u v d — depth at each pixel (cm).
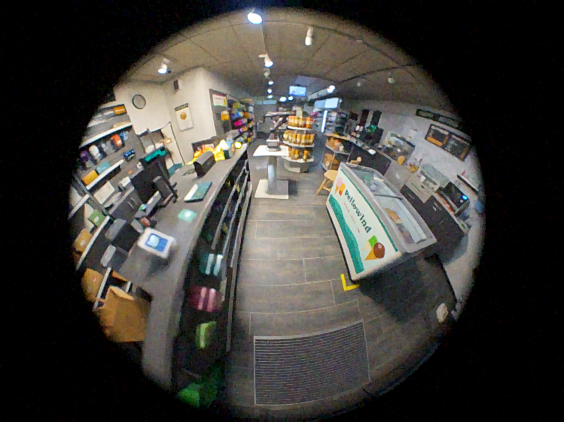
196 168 78.9
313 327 79.5
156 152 38.7
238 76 182.7
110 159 55.6
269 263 127.7
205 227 77.3
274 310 92.7
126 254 31.8
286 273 120.0
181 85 104.1
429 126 84.5
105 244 56.4
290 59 108.5
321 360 54.4
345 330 72.6
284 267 124.8
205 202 61.2
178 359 15.2
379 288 97.2
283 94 461.7
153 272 30.8
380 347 49.0
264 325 81.9
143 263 32.0
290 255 135.0
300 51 79.7
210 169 91.6
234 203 126.8
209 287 55.9
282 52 86.4
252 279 114.1
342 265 123.9
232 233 124.3
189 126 179.0
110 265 24.2
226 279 82.7
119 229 28.1
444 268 78.6
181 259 37.4
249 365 52.2
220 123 225.3
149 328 15.7
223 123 241.0
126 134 64.5
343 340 65.5
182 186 74.4
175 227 48.1
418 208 130.3
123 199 75.8
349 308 88.3
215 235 73.1
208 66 98.8
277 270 122.3
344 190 127.8
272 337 73.6
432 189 100.7
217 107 190.2
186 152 226.8
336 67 108.4
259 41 56.9
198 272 48.3
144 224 40.1
